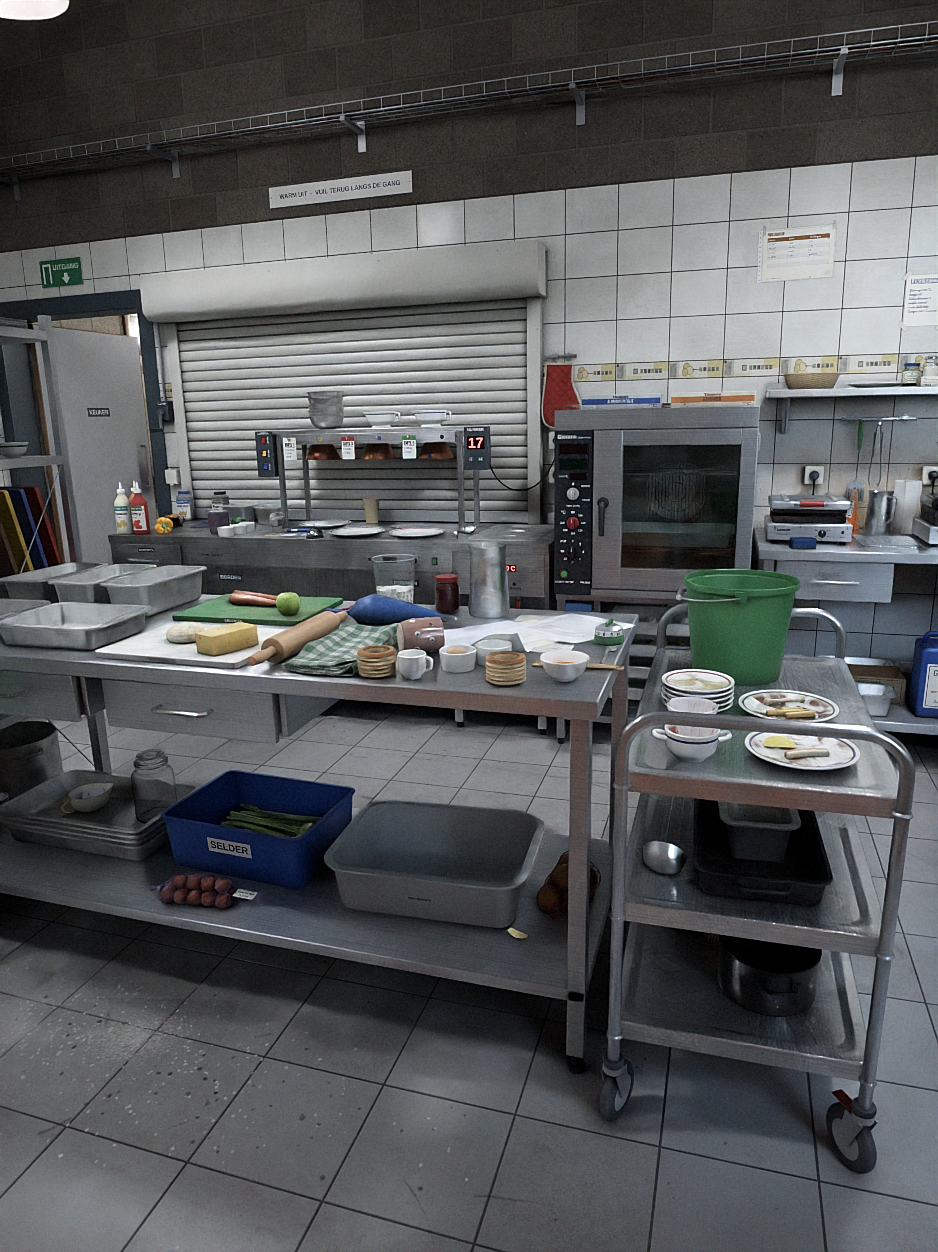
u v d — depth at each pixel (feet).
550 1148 5.428
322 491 14.973
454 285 12.808
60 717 6.642
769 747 5.313
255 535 13.389
